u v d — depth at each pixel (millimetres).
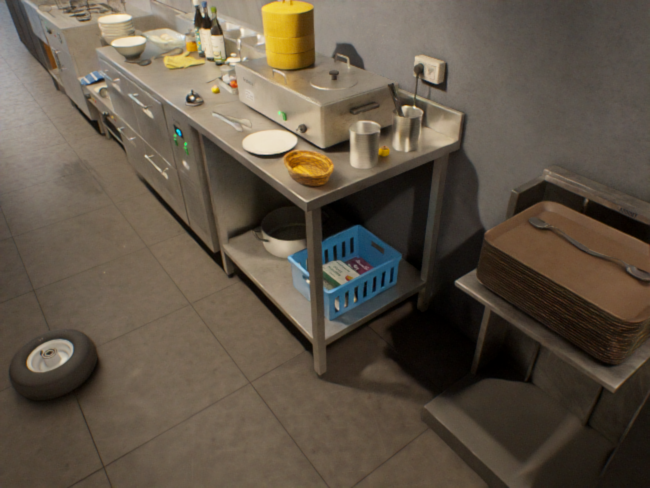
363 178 1621
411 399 1990
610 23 1293
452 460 1781
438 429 1837
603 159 1440
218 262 2727
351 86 1802
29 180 3527
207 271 2667
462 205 1966
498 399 1876
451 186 1976
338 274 2145
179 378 2100
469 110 1764
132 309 2444
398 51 1937
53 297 2528
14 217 3141
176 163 2496
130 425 1925
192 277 2630
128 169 3630
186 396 2026
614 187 1444
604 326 1132
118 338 2291
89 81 3634
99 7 4313
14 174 3604
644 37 1243
